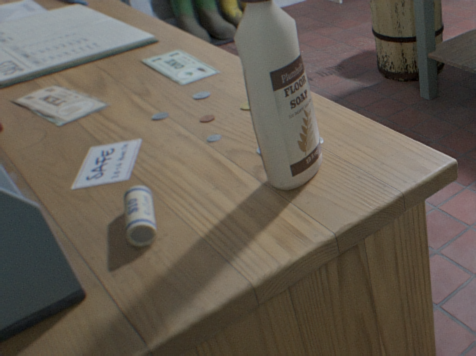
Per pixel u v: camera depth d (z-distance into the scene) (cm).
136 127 75.2
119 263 52.0
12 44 102.2
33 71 90.8
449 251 163.3
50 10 124.5
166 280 49.9
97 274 50.8
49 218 58.4
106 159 68.1
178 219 57.5
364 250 60.9
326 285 58.3
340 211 57.7
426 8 227.9
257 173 64.4
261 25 52.3
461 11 358.0
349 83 268.0
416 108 243.0
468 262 159.1
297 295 55.7
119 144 71.2
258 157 67.4
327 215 57.2
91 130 74.9
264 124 56.3
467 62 228.2
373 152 67.5
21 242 42.8
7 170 66.9
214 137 71.8
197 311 46.6
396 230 63.8
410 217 64.9
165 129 74.4
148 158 68.1
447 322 140.7
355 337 65.2
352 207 58.2
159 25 112.6
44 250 44.2
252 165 65.9
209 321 46.9
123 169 66.0
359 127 73.0
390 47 260.1
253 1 51.7
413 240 67.0
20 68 91.7
